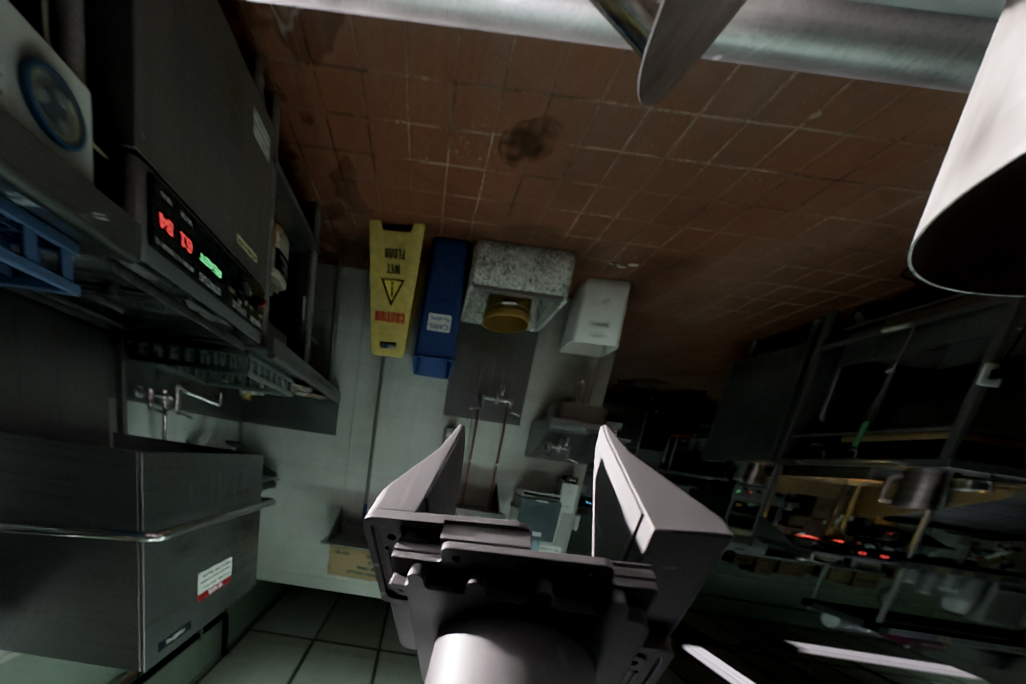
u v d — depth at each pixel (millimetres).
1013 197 139
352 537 2540
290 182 1618
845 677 3956
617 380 3896
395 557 118
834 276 1706
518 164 1345
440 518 119
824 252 1561
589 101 1086
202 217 902
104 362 1339
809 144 1116
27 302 1062
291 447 2557
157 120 730
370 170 1480
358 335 2385
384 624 3589
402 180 1508
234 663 2653
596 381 2375
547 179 1394
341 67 1095
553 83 1050
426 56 1029
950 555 5261
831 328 1986
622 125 1143
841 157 1141
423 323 1922
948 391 1806
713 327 2385
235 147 989
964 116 114
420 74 1080
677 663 3695
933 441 1642
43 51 522
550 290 1845
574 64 995
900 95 956
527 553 102
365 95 1169
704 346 2700
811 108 1016
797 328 2235
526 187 1447
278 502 2645
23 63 496
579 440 2440
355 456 2550
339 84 1147
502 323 2218
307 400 2452
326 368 2437
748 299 2001
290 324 1952
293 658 2820
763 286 1864
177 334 1323
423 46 1006
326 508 2637
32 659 1312
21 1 651
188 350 1488
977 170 101
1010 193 139
